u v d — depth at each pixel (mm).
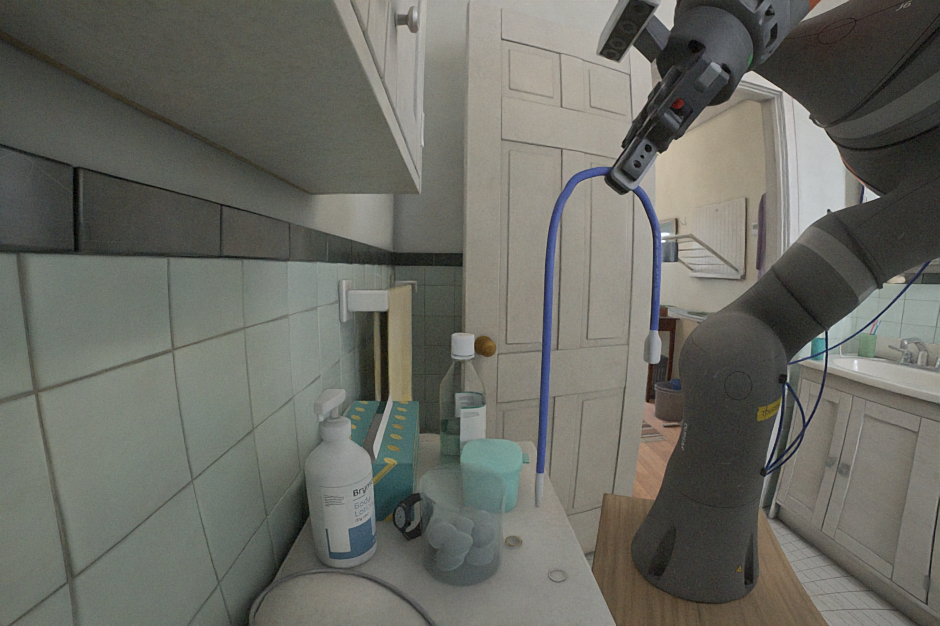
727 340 470
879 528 981
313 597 316
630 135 280
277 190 434
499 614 310
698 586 468
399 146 330
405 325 986
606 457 1373
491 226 1136
